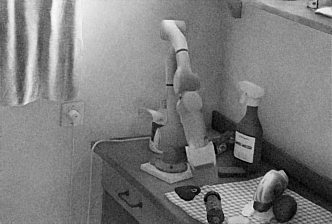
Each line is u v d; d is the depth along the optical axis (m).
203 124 2.503
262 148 2.885
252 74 2.976
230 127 3.062
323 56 2.620
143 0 2.931
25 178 2.896
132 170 2.717
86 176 3.007
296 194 2.620
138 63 2.987
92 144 2.942
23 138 2.853
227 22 3.105
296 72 2.747
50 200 2.964
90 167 2.929
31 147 2.876
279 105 2.841
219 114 3.128
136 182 2.640
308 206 2.538
